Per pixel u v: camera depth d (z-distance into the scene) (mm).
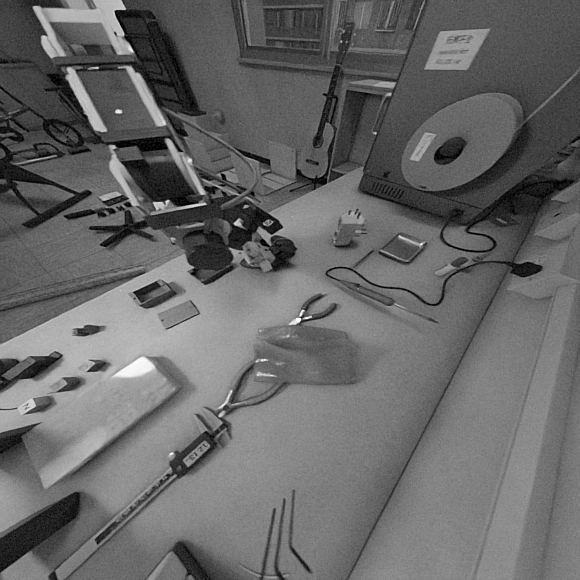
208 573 206
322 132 1489
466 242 534
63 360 334
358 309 402
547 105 334
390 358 343
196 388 311
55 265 1355
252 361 325
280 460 260
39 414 287
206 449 256
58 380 298
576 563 118
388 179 592
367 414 293
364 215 604
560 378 194
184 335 363
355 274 459
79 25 200
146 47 1853
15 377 294
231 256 265
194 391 308
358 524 228
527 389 206
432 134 402
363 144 1537
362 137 1501
